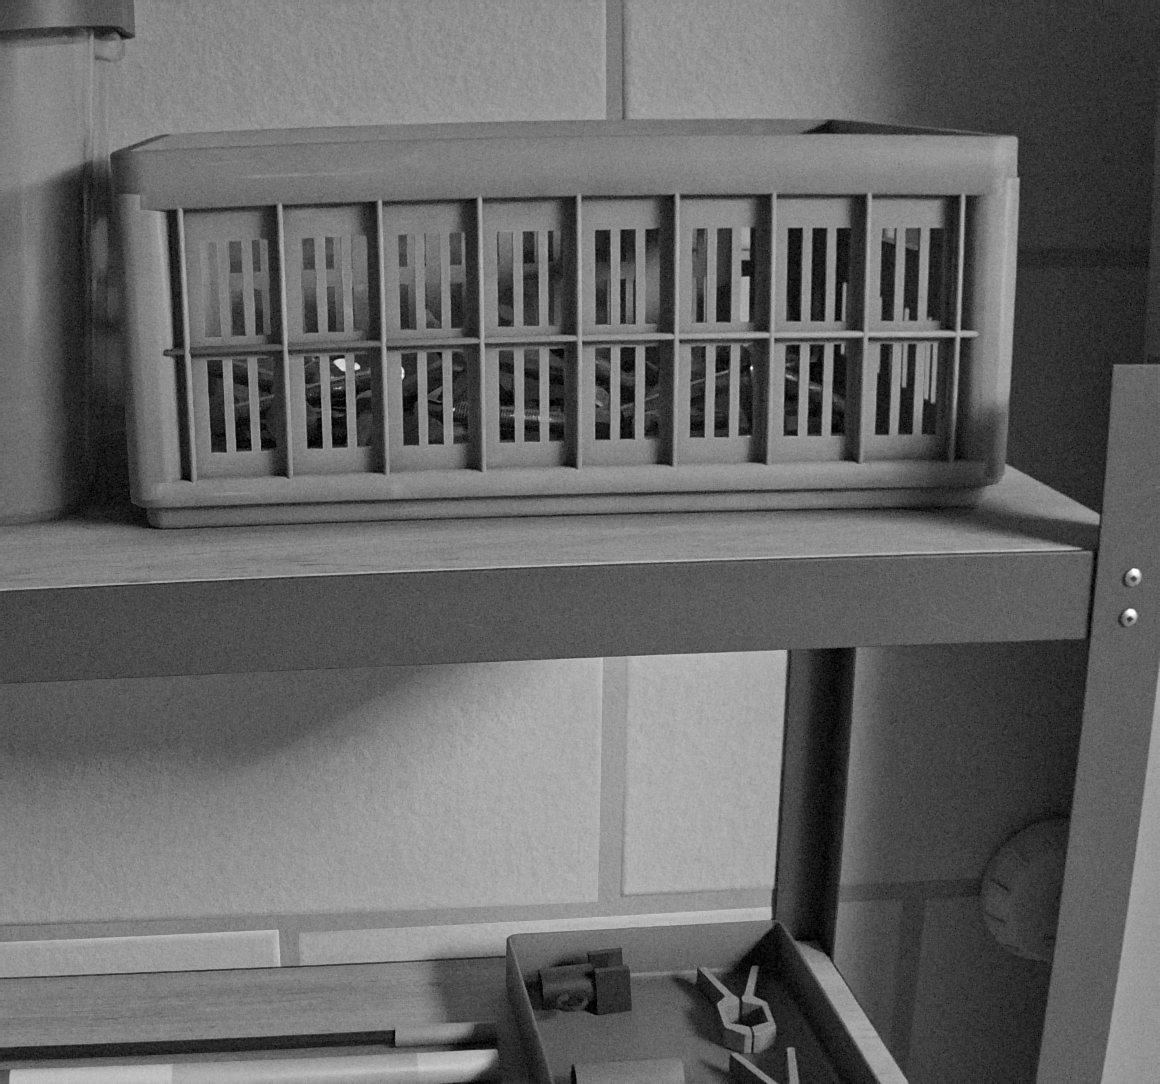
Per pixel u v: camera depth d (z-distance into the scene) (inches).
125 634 30.05
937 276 34.33
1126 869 31.63
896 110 43.89
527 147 30.40
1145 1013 43.67
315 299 45.48
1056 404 46.48
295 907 51.21
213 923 51.40
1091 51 43.31
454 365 35.08
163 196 30.83
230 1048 46.89
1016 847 50.00
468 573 29.76
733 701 49.29
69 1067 46.75
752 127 40.87
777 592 29.91
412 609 29.95
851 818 50.51
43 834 50.38
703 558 29.90
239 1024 48.53
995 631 30.17
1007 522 31.60
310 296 45.45
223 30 43.23
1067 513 32.13
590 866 50.90
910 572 29.80
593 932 49.21
